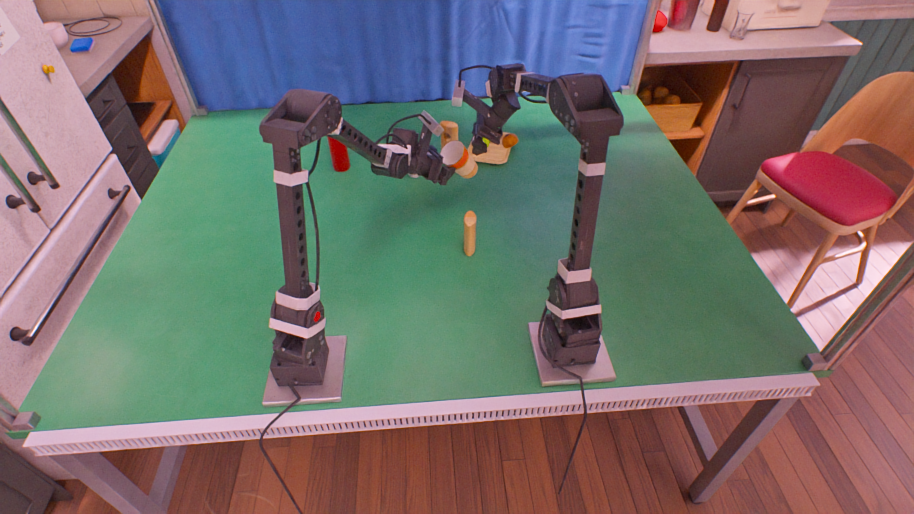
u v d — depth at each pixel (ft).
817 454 5.810
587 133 2.689
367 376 3.606
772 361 3.657
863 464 5.722
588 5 5.941
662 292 4.145
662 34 7.069
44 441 3.294
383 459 5.826
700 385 3.535
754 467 5.712
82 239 5.505
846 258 8.083
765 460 5.767
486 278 4.280
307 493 5.563
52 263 5.048
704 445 5.154
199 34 5.826
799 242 8.363
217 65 6.075
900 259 2.944
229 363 3.698
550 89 2.939
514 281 4.252
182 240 4.669
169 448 5.195
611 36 6.234
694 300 4.079
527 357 3.706
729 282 4.216
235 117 6.303
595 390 3.516
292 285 3.177
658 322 3.924
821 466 5.711
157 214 4.946
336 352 3.687
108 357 3.748
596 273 4.307
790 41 6.843
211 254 4.530
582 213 2.990
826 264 7.992
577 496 5.508
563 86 2.795
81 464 3.775
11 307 4.527
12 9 4.732
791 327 3.874
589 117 2.696
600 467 5.731
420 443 5.958
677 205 4.954
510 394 3.494
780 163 7.019
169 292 4.207
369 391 3.519
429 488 5.586
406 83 6.384
